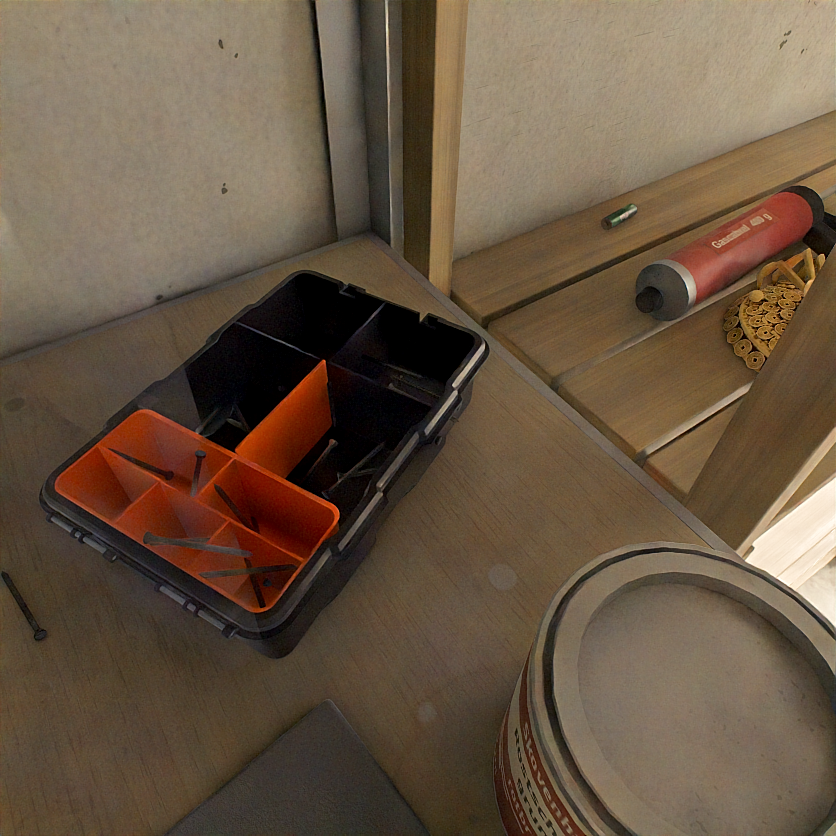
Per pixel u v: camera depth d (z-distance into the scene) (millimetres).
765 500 360
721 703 179
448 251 575
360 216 538
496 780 251
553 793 173
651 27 601
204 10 381
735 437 359
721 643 191
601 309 597
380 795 255
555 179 662
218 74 409
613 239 677
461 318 472
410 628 311
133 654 301
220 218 474
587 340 567
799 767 169
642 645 190
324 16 416
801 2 708
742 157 805
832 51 809
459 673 296
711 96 724
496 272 635
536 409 409
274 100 440
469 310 602
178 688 291
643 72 634
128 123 397
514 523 351
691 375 538
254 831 246
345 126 476
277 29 412
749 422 347
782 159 802
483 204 625
